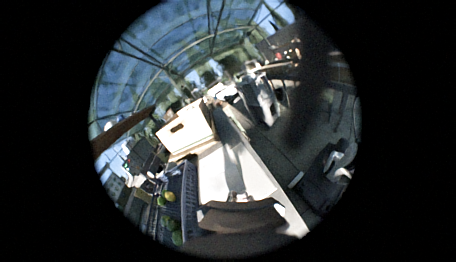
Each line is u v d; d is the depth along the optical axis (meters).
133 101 1.615
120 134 0.175
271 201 0.050
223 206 0.057
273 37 1.695
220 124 0.516
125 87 0.799
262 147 1.073
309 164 0.405
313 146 0.482
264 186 0.129
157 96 3.361
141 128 3.727
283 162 0.691
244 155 0.245
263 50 3.179
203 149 0.394
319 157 0.282
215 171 0.254
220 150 0.331
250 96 1.106
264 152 0.989
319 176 0.178
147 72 1.378
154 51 0.895
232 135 0.363
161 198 0.169
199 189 0.213
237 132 0.358
